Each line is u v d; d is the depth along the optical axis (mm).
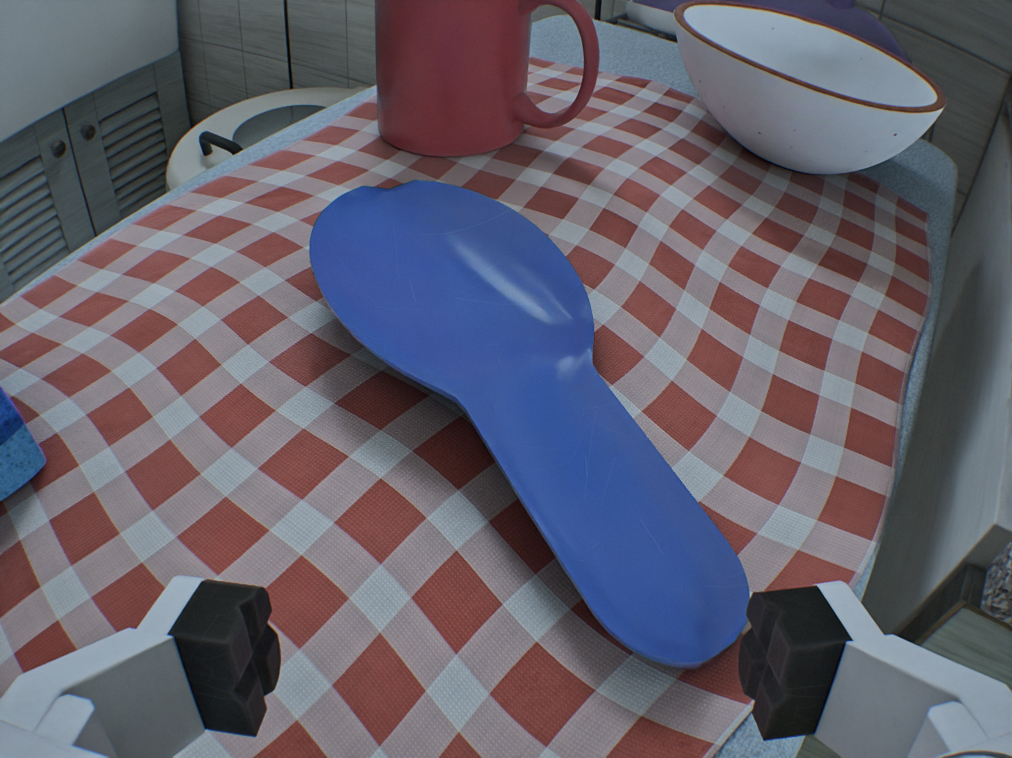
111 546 179
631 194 337
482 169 344
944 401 391
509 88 337
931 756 60
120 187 1278
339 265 250
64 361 230
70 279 264
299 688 159
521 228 285
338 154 347
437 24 298
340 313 222
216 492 199
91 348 236
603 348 257
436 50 308
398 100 332
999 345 304
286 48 1090
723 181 357
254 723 84
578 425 217
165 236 289
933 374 471
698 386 247
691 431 232
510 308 260
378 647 170
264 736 147
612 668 171
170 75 1246
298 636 169
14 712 55
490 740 155
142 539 183
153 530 186
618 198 333
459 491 208
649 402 240
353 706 157
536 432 212
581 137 378
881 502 213
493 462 217
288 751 146
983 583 214
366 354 246
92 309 252
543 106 403
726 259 305
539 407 220
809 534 204
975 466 264
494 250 281
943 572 239
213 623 82
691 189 347
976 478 254
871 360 264
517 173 343
